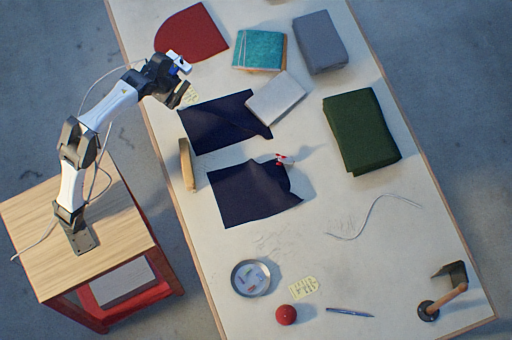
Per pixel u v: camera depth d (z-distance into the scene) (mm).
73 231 2193
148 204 3185
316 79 2404
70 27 3501
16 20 3523
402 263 2188
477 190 3181
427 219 2233
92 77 3404
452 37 3447
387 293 2157
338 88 2391
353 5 3515
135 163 3252
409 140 2324
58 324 3010
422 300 2148
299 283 2171
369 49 2441
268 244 2216
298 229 2230
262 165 2271
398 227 2226
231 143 2329
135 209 2246
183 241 3126
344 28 2469
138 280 2818
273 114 2339
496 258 3074
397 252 2200
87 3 3546
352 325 2127
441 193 2262
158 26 2484
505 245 3093
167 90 2133
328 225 2233
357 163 2223
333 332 2121
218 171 2297
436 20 3481
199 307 3027
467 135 3272
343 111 2285
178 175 2297
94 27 3498
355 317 2135
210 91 2395
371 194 2264
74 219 2108
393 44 3437
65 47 3463
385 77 2403
